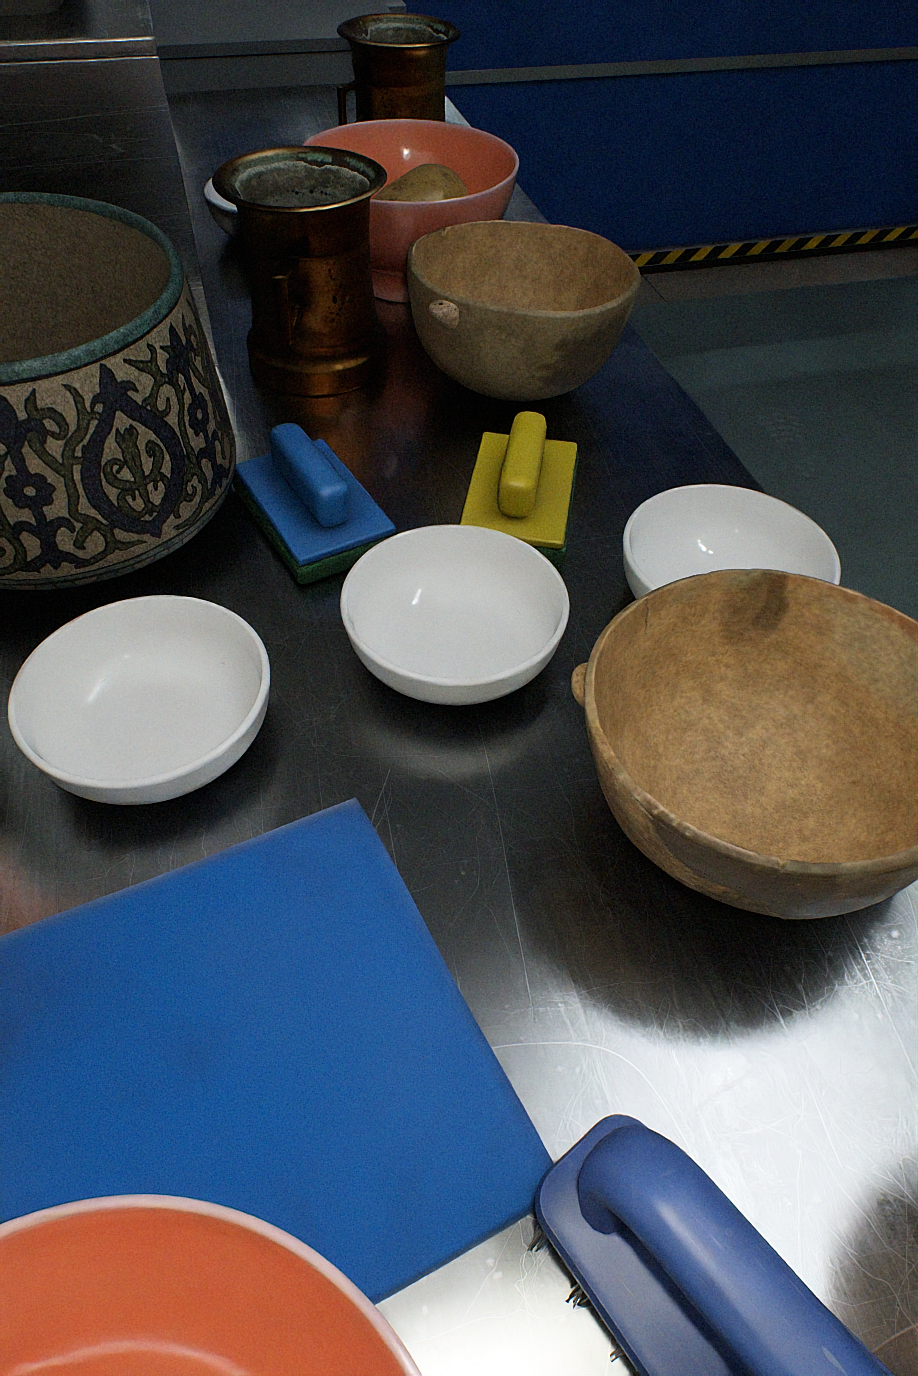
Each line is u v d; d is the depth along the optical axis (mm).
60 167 559
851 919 395
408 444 622
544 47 2162
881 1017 367
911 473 2062
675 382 685
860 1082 350
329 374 647
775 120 2453
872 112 2510
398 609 504
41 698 435
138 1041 350
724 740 443
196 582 525
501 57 2153
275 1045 350
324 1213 313
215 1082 341
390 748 450
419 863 407
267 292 617
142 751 438
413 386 671
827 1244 313
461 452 617
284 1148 326
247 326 723
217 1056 347
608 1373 288
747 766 437
